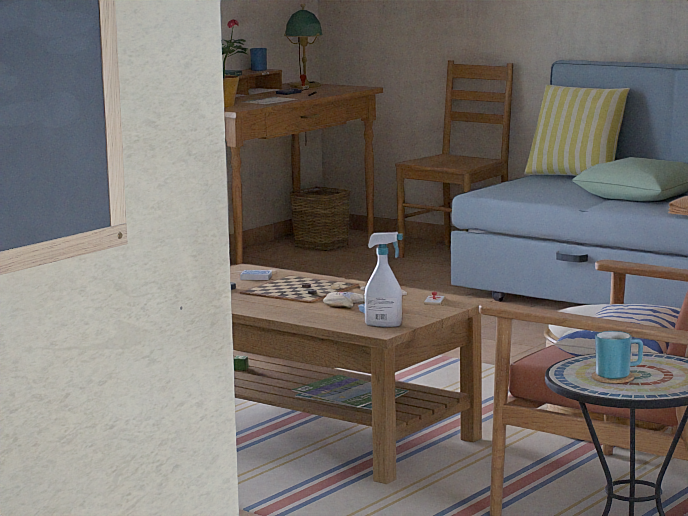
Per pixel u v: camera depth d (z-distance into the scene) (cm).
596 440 384.6
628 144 722.7
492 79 776.3
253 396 510.9
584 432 427.9
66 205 207.9
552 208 665.5
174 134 223.8
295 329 484.0
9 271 201.4
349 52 830.0
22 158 201.4
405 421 484.4
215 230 232.6
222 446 238.9
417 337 483.7
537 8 761.0
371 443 513.5
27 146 201.8
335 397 504.5
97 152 211.2
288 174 832.5
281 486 477.6
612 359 379.1
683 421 380.0
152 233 222.6
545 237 670.9
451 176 753.2
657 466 487.6
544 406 546.9
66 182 207.5
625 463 490.7
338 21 830.6
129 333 221.2
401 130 819.3
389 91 819.4
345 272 751.2
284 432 525.9
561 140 717.8
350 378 524.2
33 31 200.6
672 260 637.4
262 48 791.1
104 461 220.1
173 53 222.0
